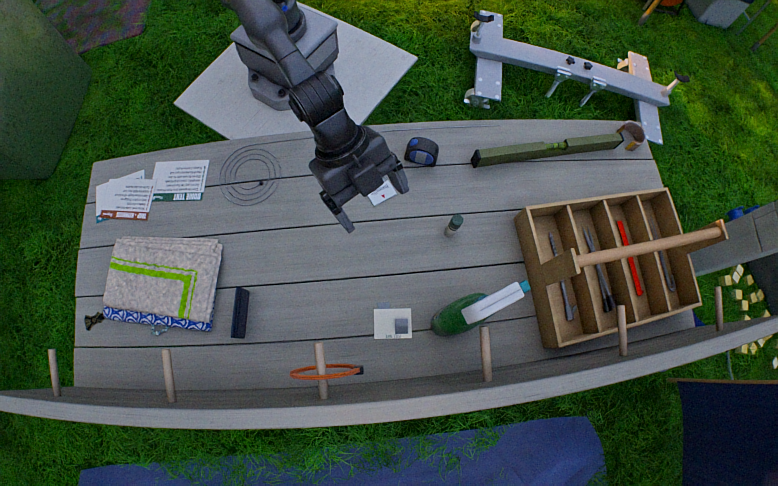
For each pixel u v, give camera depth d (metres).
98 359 0.721
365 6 1.923
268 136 0.865
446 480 1.344
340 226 0.810
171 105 1.770
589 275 0.782
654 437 1.378
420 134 0.871
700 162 1.740
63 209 1.607
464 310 0.529
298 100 0.389
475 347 0.748
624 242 0.796
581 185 0.847
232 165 0.845
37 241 1.545
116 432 1.346
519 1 1.984
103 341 0.732
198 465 1.350
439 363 0.739
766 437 0.857
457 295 0.775
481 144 0.868
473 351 0.746
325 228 0.808
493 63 1.697
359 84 0.972
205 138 1.681
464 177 0.844
